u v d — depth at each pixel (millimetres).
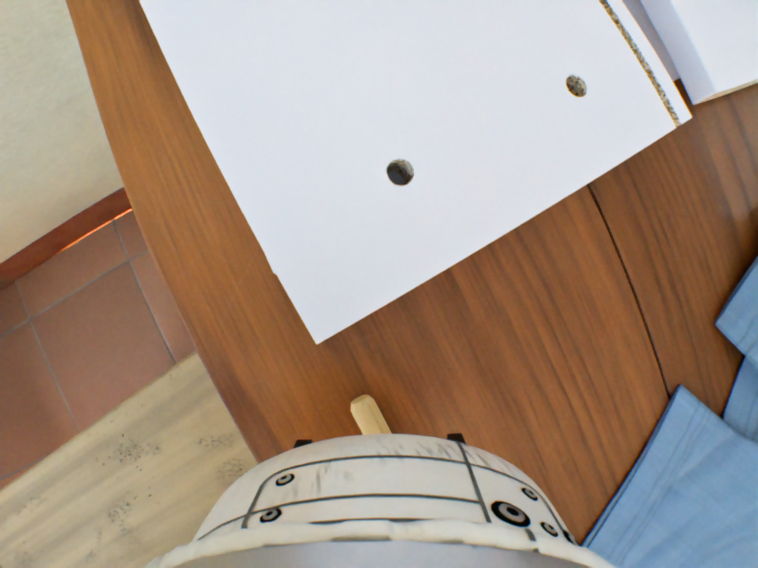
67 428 836
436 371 144
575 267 153
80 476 220
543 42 123
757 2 142
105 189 727
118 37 134
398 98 116
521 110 121
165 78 136
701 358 160
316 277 110
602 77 126
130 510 223
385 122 115
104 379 857
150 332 879
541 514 64
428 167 116
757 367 151
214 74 109
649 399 155
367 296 112
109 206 806
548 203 120
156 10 108
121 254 878
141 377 870
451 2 120
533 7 124
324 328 110
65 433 834
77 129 505
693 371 159
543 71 123
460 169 117
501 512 59
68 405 840
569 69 124
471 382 145
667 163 162
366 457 74
